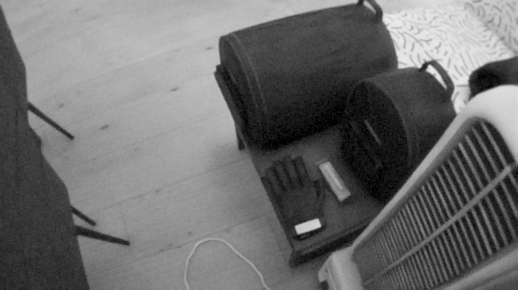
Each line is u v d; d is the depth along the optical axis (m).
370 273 0.658
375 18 0.738
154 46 1.537
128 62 1.486
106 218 1.077
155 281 0.964
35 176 0.464
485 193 0.283
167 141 1.243
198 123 1.284
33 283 0.318
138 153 1.217
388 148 0.585
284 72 0.676
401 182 0.591
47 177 0.539
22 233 0.336
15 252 0.297
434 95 0.549
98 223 1.066
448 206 0.362
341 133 0.772
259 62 0.669
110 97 1.372
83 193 1.128
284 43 0.687
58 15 1.780
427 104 0.541
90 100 1.368
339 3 1.699
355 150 0.685
